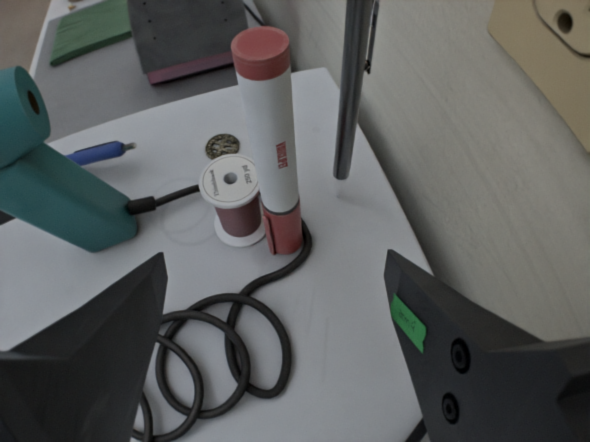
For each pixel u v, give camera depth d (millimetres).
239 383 187
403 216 240
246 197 195
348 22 139
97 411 78
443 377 89
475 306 90
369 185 251
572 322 136
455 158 204
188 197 250
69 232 203
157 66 392
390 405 187
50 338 75
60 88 445
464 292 231
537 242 152
